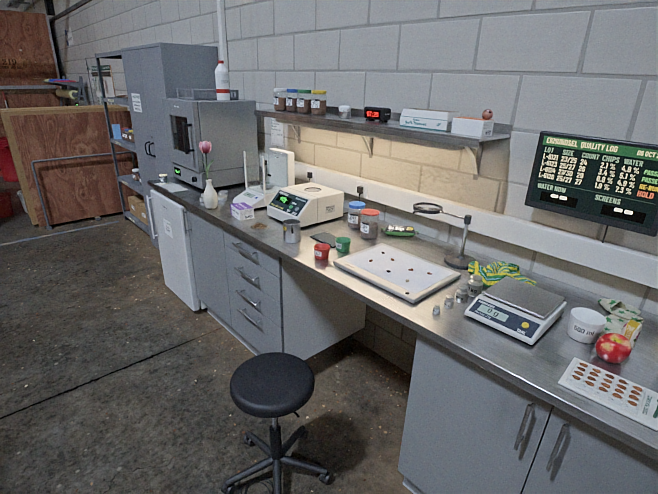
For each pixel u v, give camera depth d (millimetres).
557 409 1017
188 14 3202
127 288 3205
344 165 2312
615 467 939
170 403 2085
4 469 1675
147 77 3020
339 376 2328
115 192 4770
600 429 906
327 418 2031
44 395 2092
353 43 2028
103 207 4728
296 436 1818
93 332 2637
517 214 1629
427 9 1684
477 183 1726
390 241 1903
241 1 2632
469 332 1219
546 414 1044
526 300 1277
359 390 2226
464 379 1222
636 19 1182
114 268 3531
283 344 2066
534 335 1157
